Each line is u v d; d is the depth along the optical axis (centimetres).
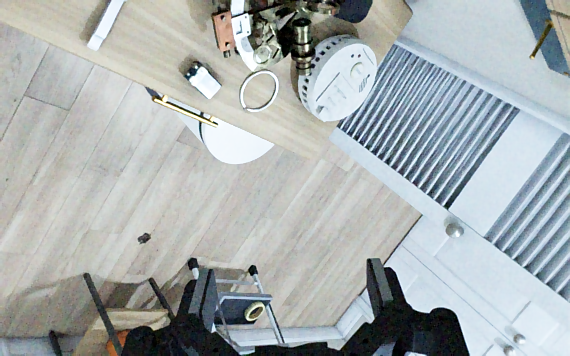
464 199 105.2
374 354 18.1
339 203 251.1
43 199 146.6
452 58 99.7
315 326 322.2
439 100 114.9
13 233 147.1
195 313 21.9
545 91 78.5
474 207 103.5
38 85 126.7
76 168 147.4
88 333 163.5
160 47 54.8
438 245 309.2
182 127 162.5
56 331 181.5
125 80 140.6
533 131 97.5
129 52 53.0
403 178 116.1
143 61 54.6
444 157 116.3
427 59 113.0
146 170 163.8
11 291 158.9
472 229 103.2
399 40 111.9
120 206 165.9
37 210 147.6
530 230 96.1
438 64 105.5
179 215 185.6
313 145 81.7
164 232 186.0
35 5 44.9
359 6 64.6
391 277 23.8
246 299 205.1
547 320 261.8
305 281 277.6
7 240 147.3
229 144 120.2
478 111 107.7
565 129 86.1
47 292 168.2
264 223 221.6
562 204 93.9
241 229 213.9
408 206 302.9
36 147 136.0
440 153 111.1
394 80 123.1
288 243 243.6
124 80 140.4
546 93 79.2
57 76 128.3
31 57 121.8
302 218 238.2
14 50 118.6
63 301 175.0
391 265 326.3
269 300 217.3
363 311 329.6
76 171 148.0
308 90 68.7
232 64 62.2
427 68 128.2
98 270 176.7
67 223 156.8
